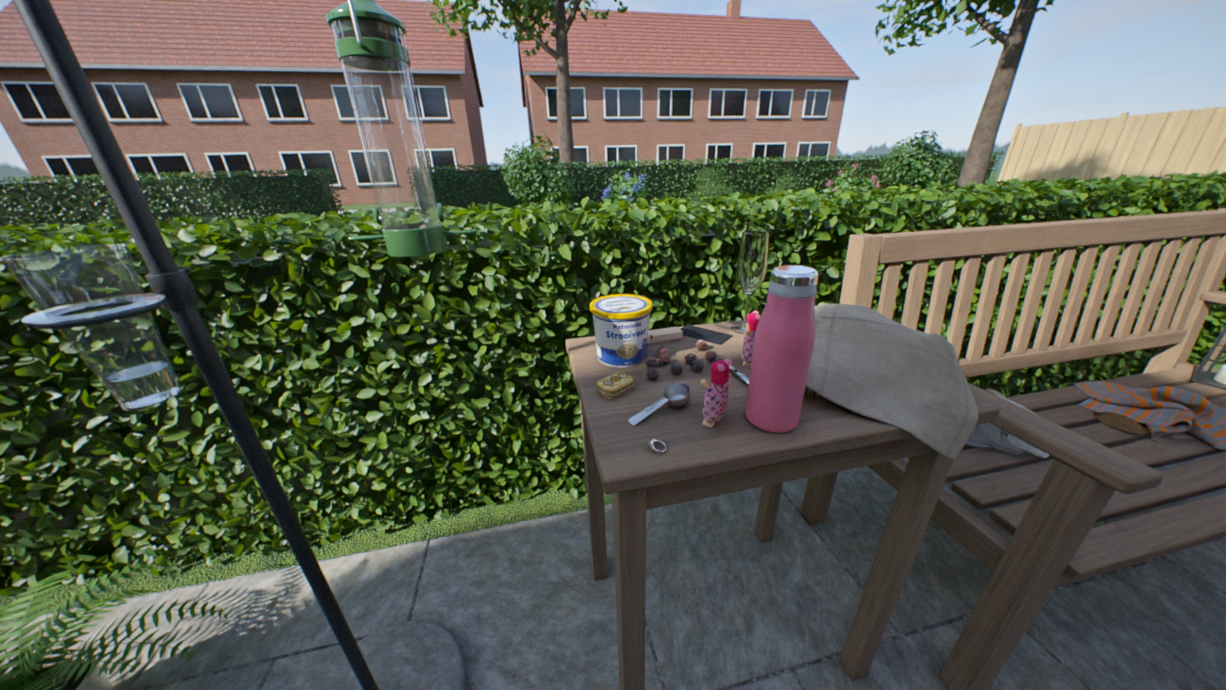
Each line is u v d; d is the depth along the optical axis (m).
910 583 1.058
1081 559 0.666
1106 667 0.871
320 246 0.923
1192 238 1.181
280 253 0.927
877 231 1.262
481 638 0.962
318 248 0.960
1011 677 0.859
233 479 1.114
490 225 0.994
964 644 0.793
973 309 1.490
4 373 0.934
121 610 1.052
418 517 1.284
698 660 0.906
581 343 0.827
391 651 0.885
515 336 1.193
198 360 0.477
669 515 1.289
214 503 1.191
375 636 0.924
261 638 0.977
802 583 1.066
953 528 0.799
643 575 0.568
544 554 1.170
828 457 0.571
